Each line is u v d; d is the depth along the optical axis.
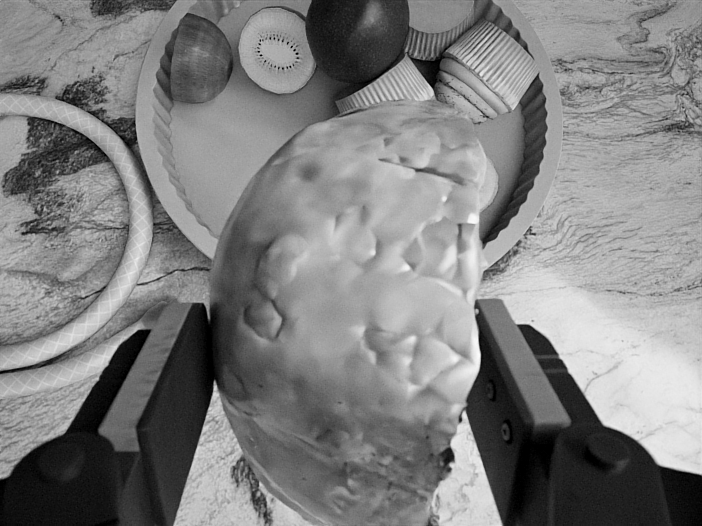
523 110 0.398
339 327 0.086
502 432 0.085
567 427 0.073
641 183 0.391
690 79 0.419
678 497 0.068
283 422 0.096
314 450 0.098
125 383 0.083
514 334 0.094
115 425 0.074
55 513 0.061
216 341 0.105
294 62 0.367
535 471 0.075
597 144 0.398
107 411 0.083
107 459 0.068
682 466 0.337
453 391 0.081
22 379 0.316
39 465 0.065
